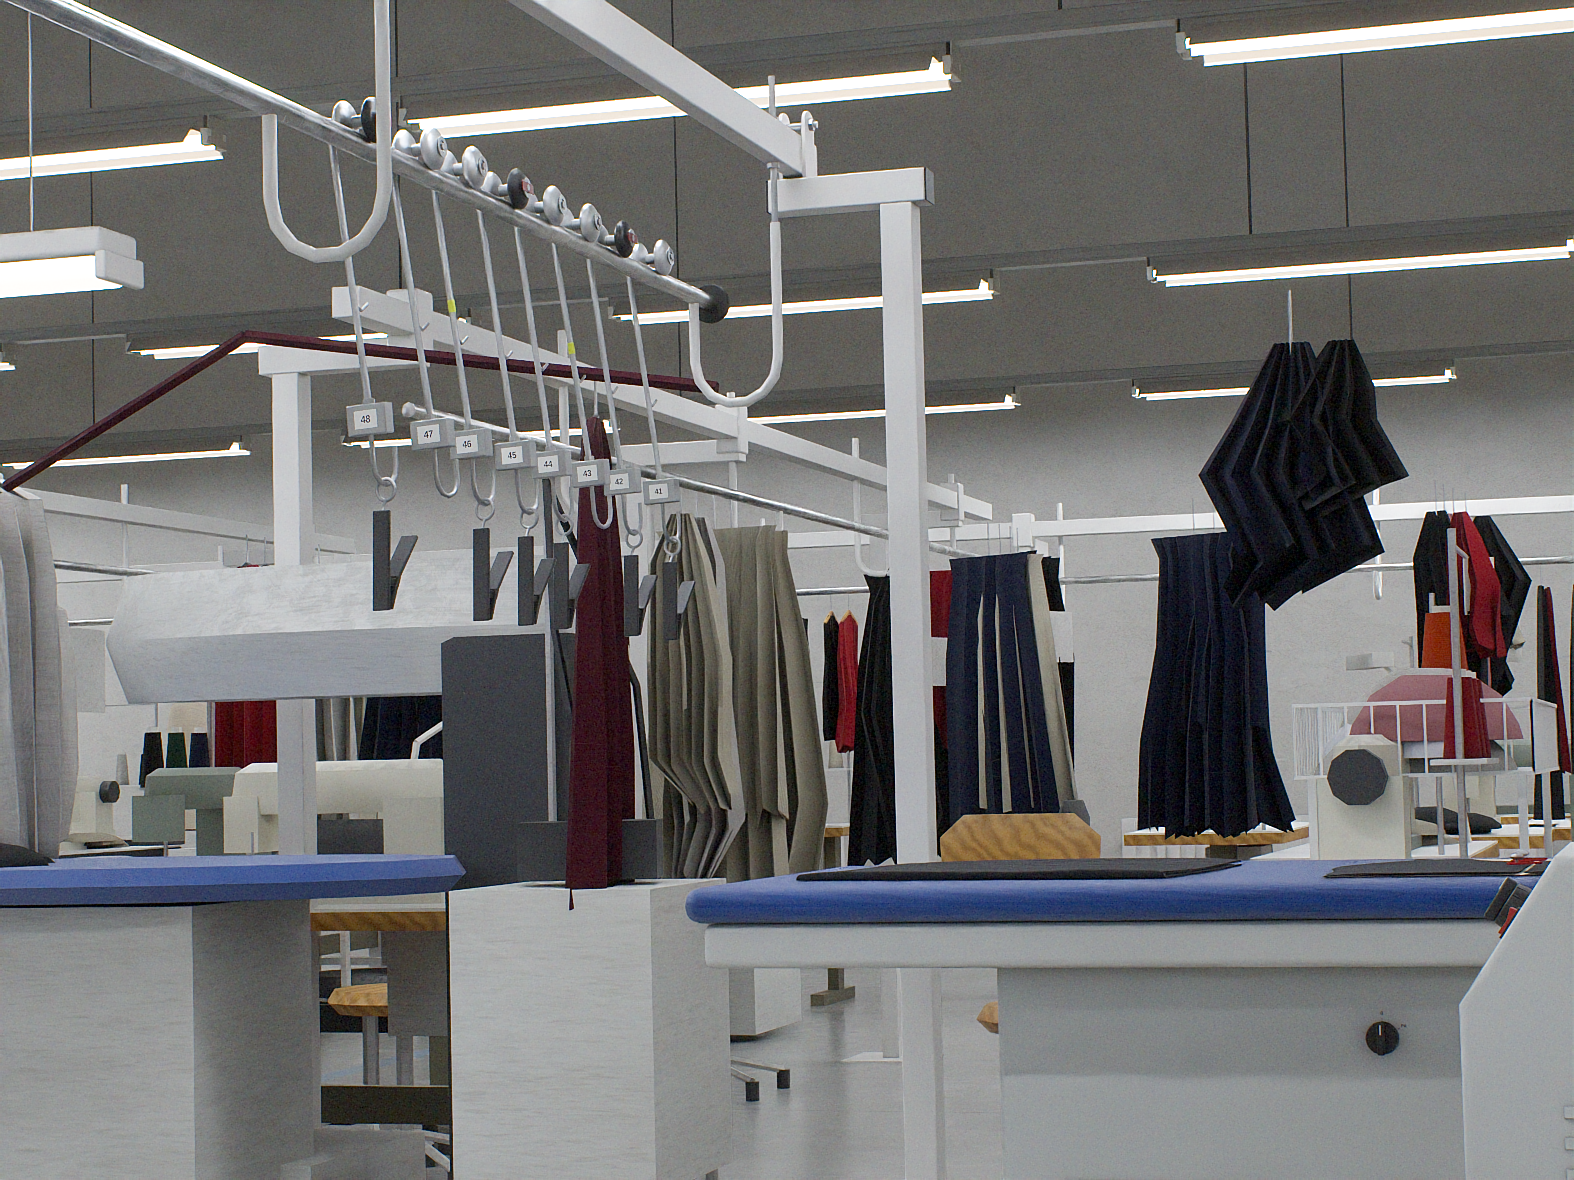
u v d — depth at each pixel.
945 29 7.661
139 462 17.506
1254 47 7.480
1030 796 8.391
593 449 4.970
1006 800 8.452
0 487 5.807
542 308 16.775
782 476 16.293
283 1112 5.292
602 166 16.708
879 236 16.193
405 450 16.988
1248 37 7.332
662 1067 4.804
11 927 5.102
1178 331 15.667
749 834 7.252
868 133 16.242
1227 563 7.832
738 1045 10.924
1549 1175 2.338
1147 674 15.625
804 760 7.376
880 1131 8.271
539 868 4.964
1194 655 7.898
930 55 7.617
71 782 9.408
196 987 5.003
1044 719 8.364
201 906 5.032
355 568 5.461
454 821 5.349
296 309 12.074
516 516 16.759
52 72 17.818
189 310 17.456
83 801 13.915
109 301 17.621
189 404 17.425
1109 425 15.754
